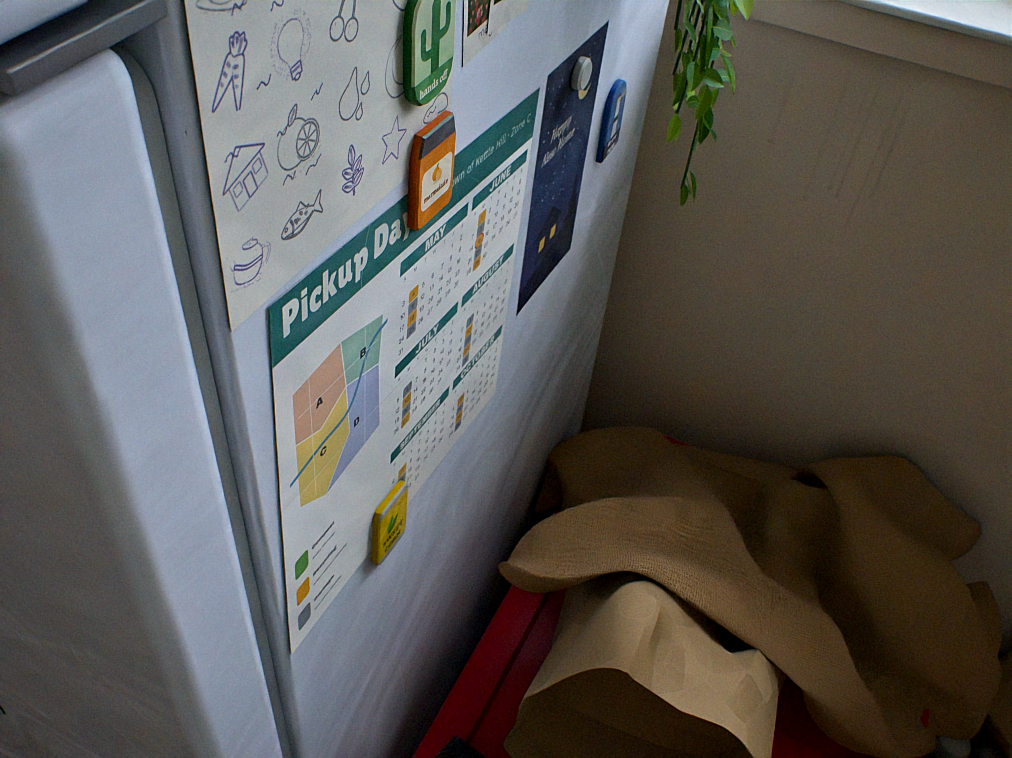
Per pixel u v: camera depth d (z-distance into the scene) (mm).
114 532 391
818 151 966
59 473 373
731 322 1154
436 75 472
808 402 1177
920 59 855
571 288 930
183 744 547
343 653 704
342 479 573
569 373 1075
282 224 404
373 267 502
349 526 613
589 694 975
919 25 837
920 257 988
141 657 478
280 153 382
